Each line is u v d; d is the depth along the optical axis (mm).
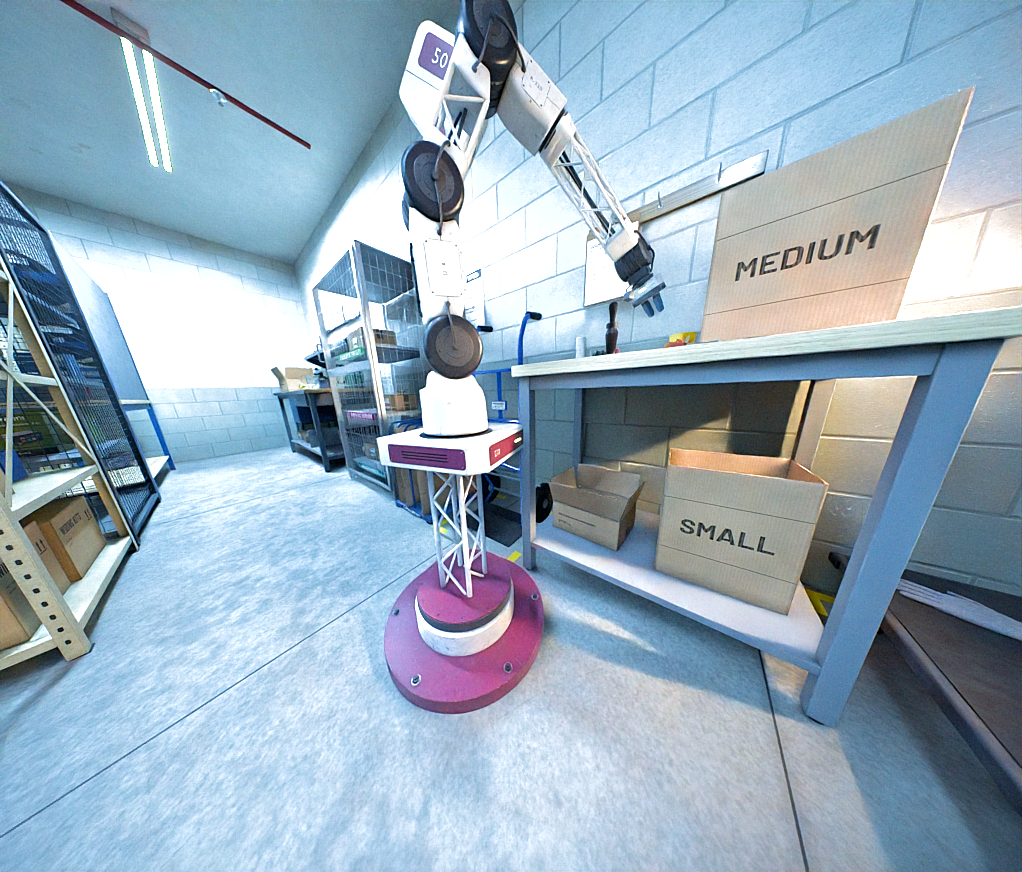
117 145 2032
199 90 1695
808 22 703
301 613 914
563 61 1092
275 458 3320
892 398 745
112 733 600
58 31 1404
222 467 2975
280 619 893
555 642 773
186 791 506
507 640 740
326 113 1863
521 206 1353
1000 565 692
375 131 1994
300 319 4105
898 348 404
